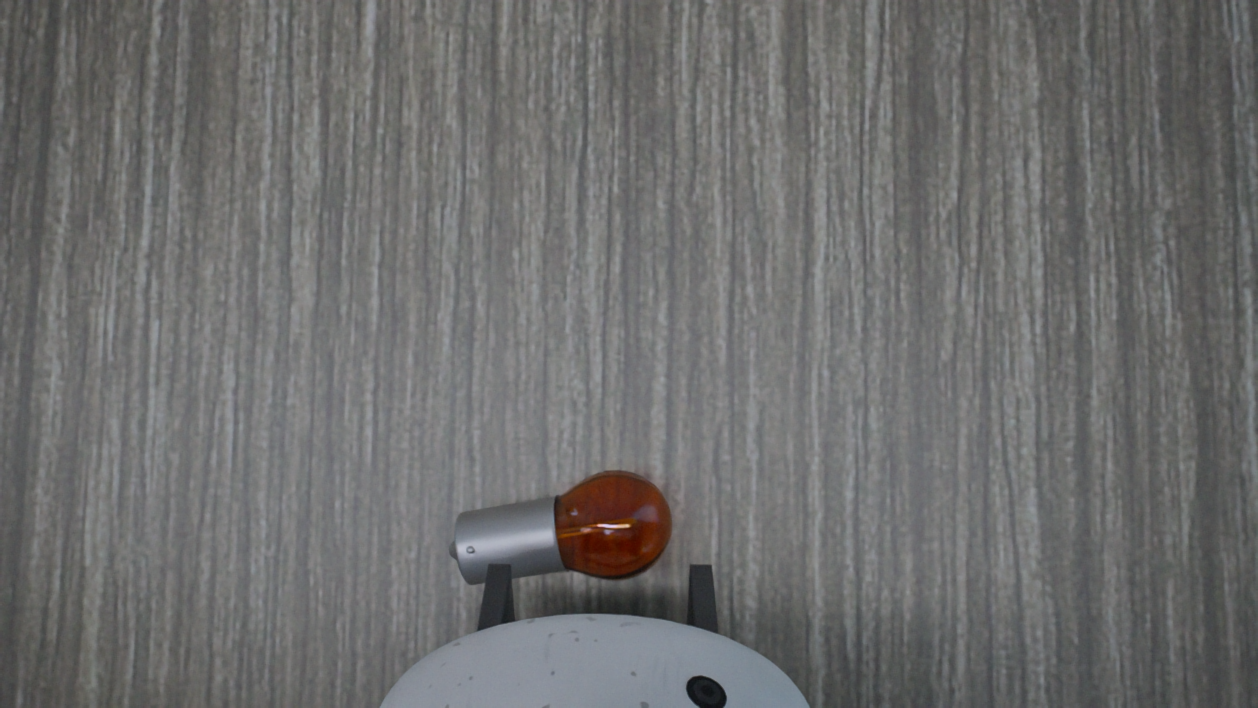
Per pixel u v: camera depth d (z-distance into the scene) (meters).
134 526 0.231
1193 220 0.236
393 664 0.228
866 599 0.228
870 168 0.237
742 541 0.230
